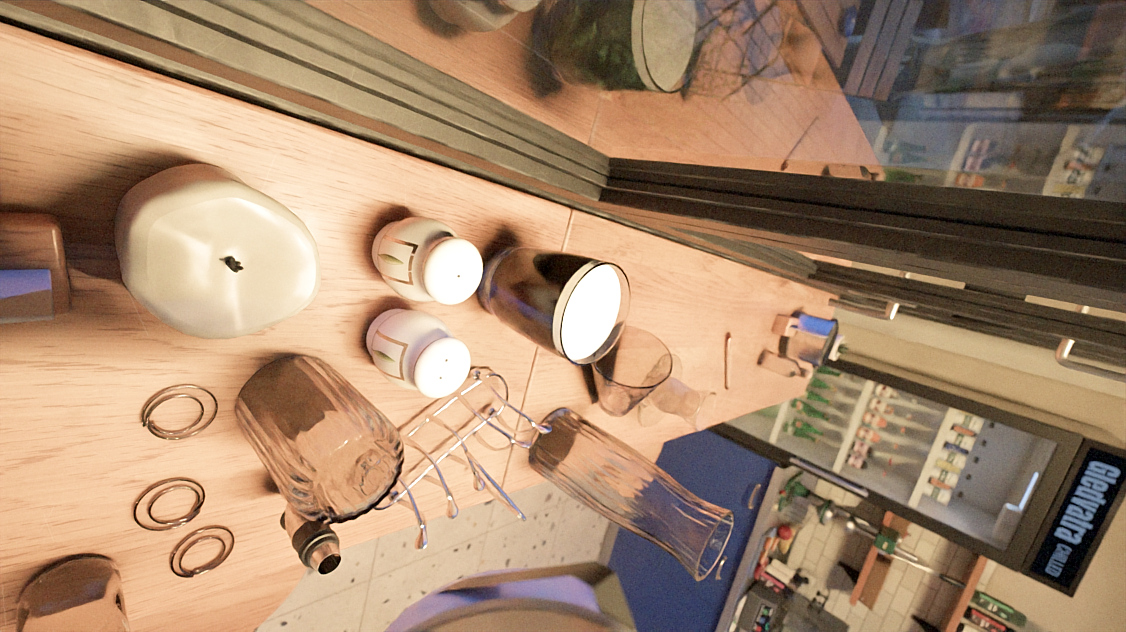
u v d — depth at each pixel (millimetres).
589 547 3132
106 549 265
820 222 265
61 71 201
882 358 2696
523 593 114
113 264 231
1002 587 2338
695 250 659
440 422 380
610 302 367
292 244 217
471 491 473
